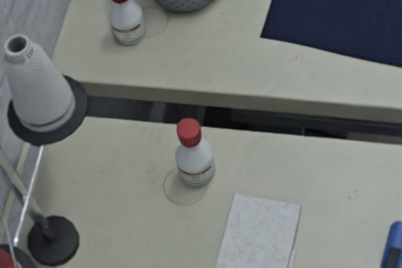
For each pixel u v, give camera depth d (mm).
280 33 993
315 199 875
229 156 913
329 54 975
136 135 939
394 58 959
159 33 1016
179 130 824
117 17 969
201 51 994
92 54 1008
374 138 1761
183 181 902
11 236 745
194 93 971
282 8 1014
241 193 887
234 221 848
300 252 844
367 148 902
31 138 796
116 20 972
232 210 855
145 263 854
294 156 905
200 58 989
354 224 855
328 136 1775
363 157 896
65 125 800
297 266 836
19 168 930
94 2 1054
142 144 932
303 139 916
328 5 1010
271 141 918
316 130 1670
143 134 939
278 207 852
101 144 937
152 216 882
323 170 893
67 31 1032
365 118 957
